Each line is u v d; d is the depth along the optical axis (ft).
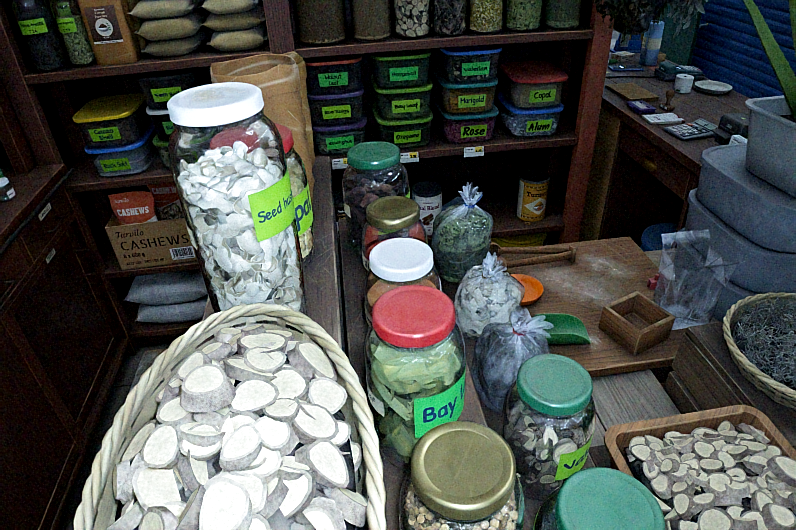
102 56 5.519
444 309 1.365
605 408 2.907
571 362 1.647
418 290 1.435
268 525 0.781
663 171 5.871
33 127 5.722
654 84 7.299
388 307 1.381
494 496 0.986
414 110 6.324
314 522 0.848
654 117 6.128
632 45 8.777
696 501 1.720
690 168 5.265
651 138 5.888
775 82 13.240
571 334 3.119
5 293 4.655
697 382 2.714
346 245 2.611
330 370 1.174
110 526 0.849
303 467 0.893
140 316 7.449
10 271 4.909
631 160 6.935
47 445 5.227
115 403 6.847
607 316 3.217
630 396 2.967
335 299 1.677
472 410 1.747
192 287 7.306
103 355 6.825
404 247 1.758
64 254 6.130
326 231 2.022
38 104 5.687
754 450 1.868
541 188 7.258
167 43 5.598
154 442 0.912
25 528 4.695
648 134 5.938
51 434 5.323
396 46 5.811
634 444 2.043
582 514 1.314
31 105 5.590
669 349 3.142
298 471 0.877
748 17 13.875
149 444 0.912
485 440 1.094
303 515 0.852
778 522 1.535
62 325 5.922
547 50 7.015
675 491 1.791
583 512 1.319
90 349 6.502
